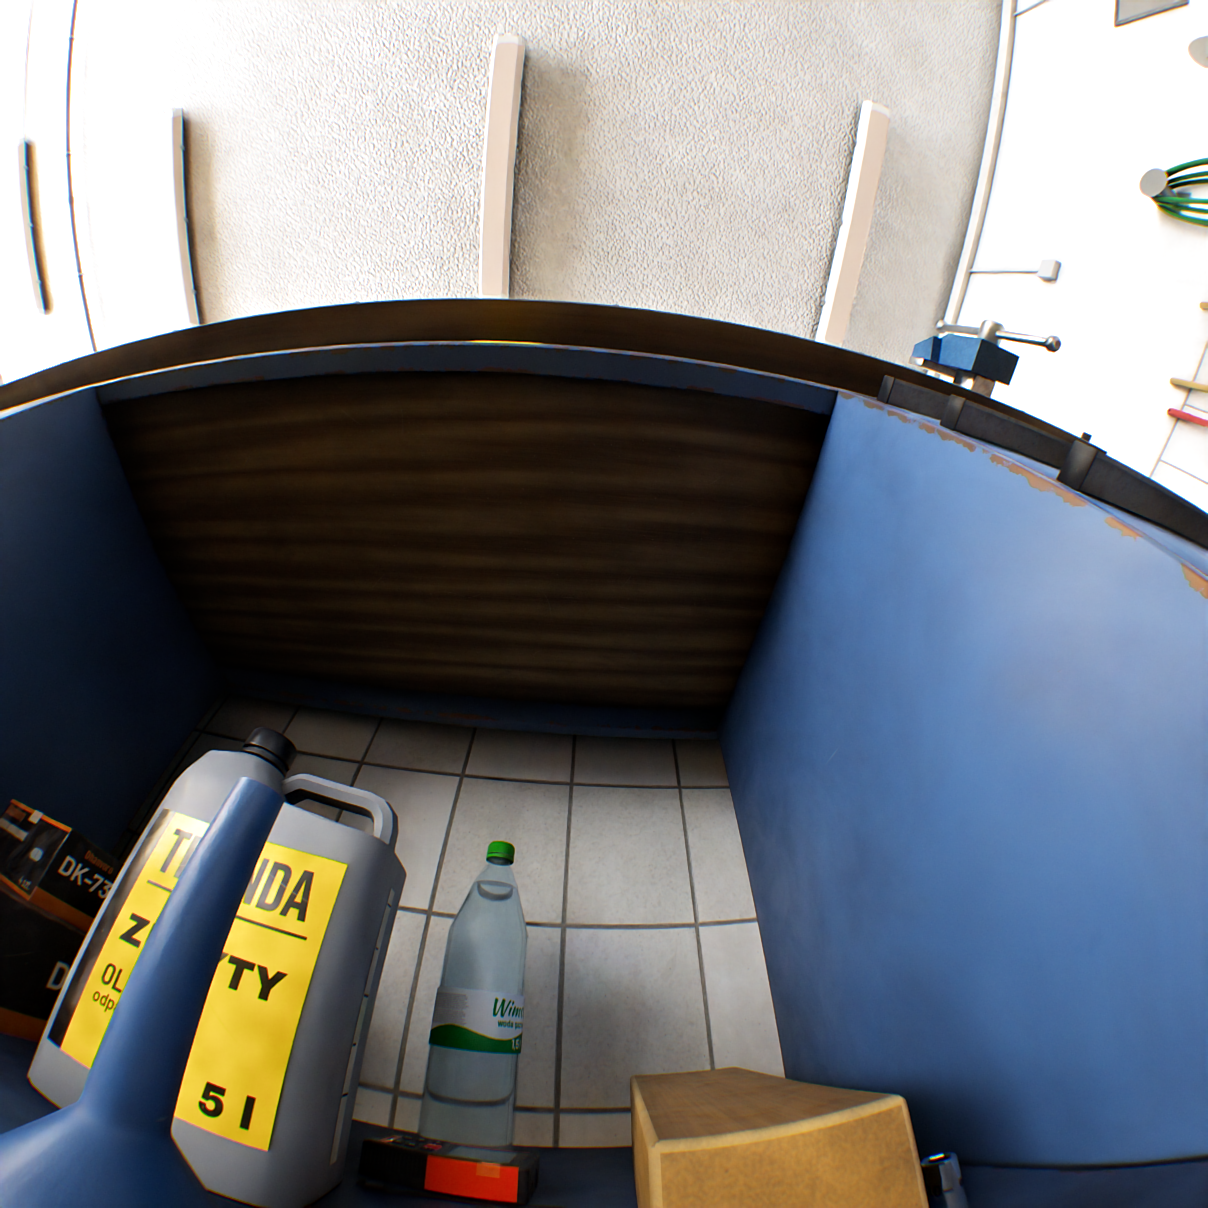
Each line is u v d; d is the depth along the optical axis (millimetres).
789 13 887
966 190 1292
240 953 152
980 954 165
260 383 399
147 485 456
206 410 407
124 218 1107
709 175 1401
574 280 1691
